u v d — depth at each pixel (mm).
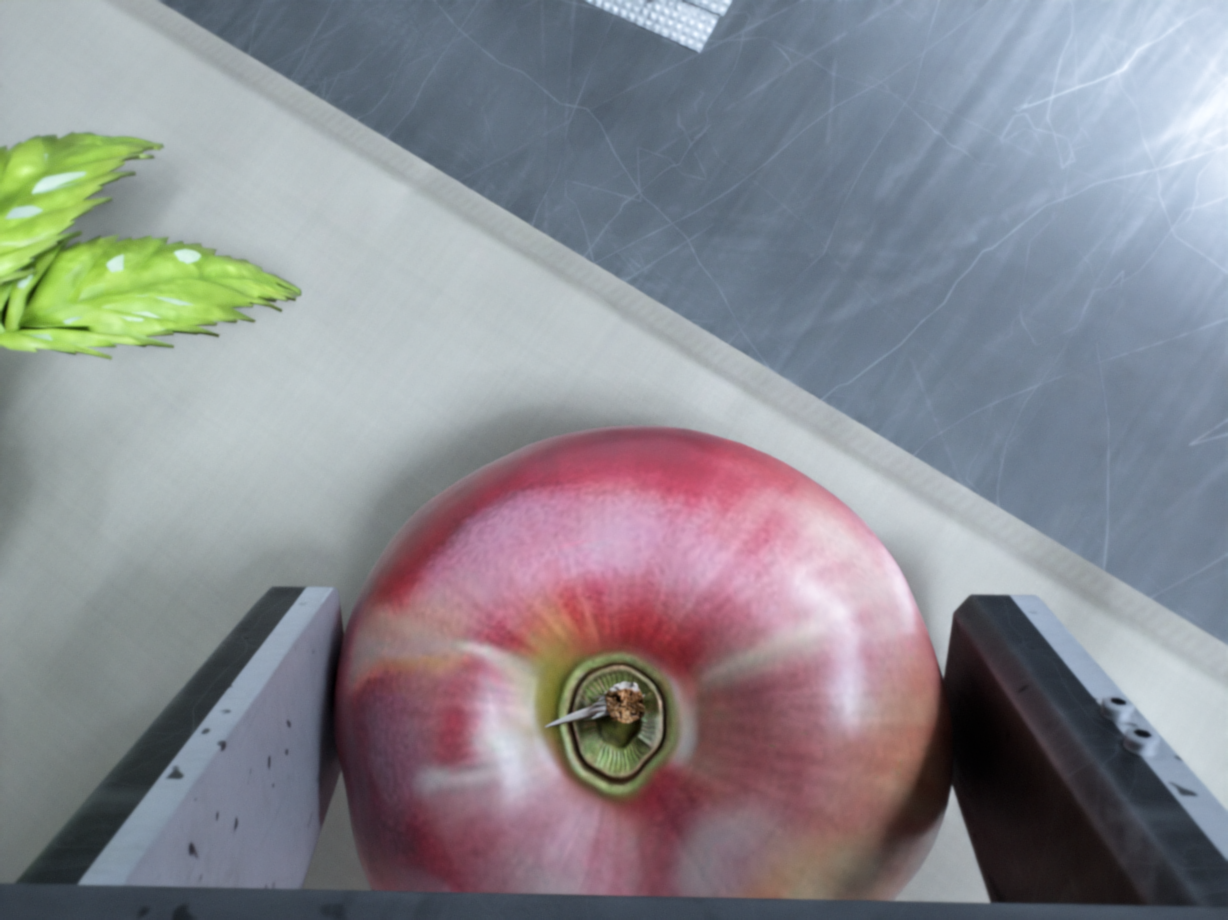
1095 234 146
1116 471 138
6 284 111
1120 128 149
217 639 148
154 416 157
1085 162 148
